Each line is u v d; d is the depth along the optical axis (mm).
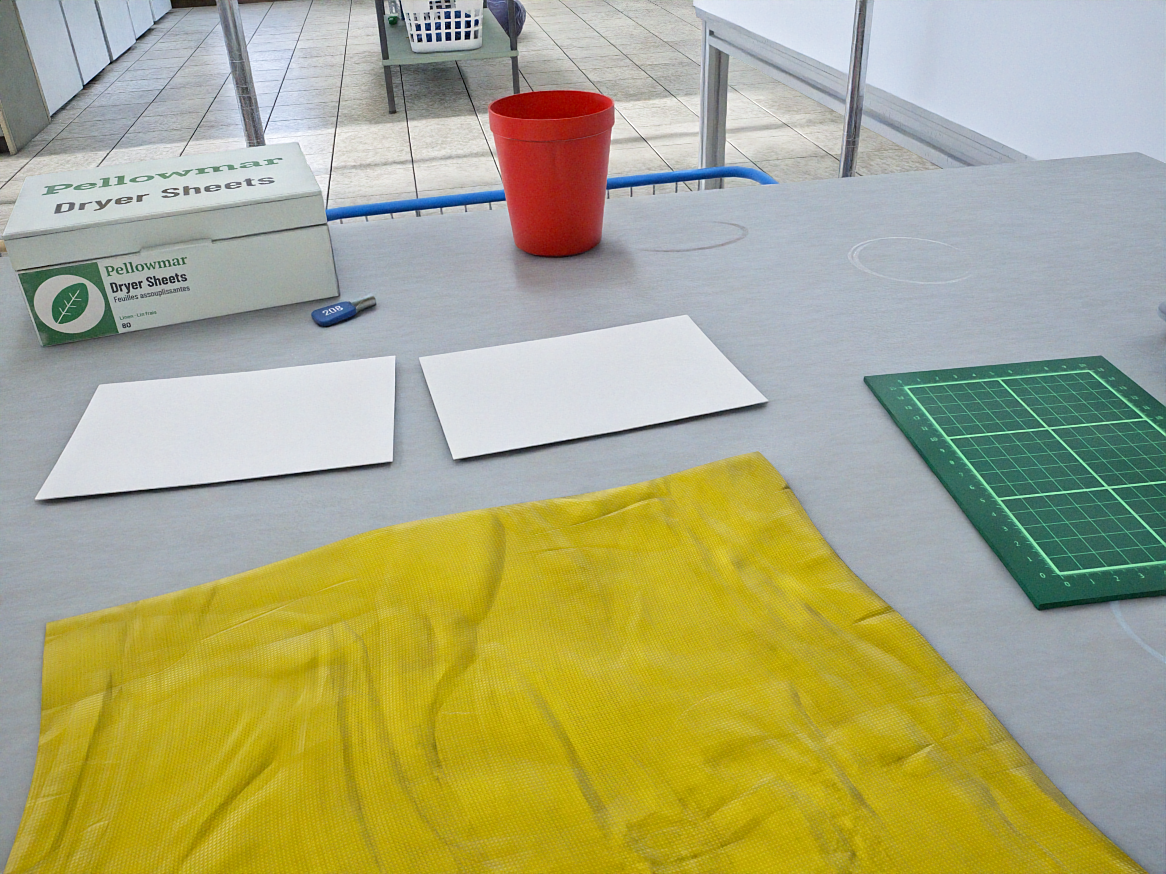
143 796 302
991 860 274
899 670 336
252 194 593
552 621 365
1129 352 533
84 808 299
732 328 574
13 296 653
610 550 399
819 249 676
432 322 595
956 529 405
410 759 312
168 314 600
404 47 4794
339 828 291
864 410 489
